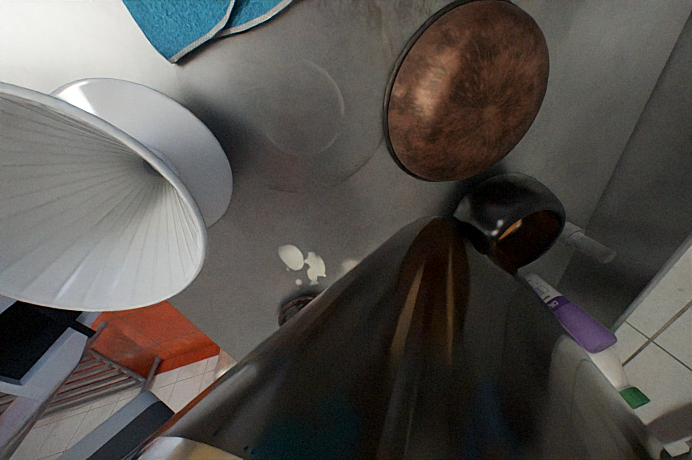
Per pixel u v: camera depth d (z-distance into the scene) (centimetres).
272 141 20.1
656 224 27.8
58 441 141.1
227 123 18.7
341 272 30.7
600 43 20.9
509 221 22.5
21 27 13.9
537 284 37.6
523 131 19.6
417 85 17.1
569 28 19.7
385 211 26.6
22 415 31.2
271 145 20.3
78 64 15.2
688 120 23.1
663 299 30.9
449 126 17.8
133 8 13.7
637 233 29.8
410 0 16.7
